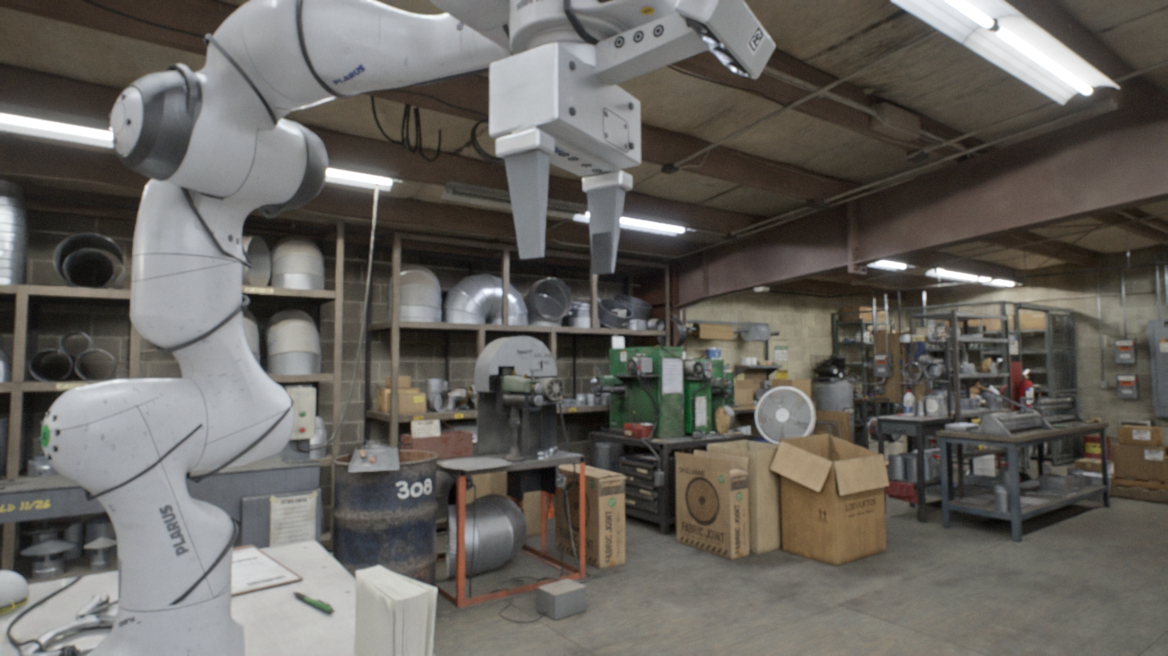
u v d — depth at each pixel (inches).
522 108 16.45
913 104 158.90
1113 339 352.10
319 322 217.40
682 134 171.09
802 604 146.95
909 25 123.20
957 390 239.90
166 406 27.32
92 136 133.96
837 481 175.09
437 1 19.89
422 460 138.96
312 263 195.63
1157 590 155.58
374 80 25.42
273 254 197.33
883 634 130.57
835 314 392.93
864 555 181.92
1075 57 123.95
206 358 29.27
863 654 121.62
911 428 226.51
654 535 206.66
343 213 196.91
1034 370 366.14
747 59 16.29
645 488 213.87
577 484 183.21
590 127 17.17
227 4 109.17
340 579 47.48
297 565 50.86
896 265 309.67
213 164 26.48
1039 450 264.22
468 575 167.64
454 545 160.39
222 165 26.72
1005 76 145.61
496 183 186.25
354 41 24.34
